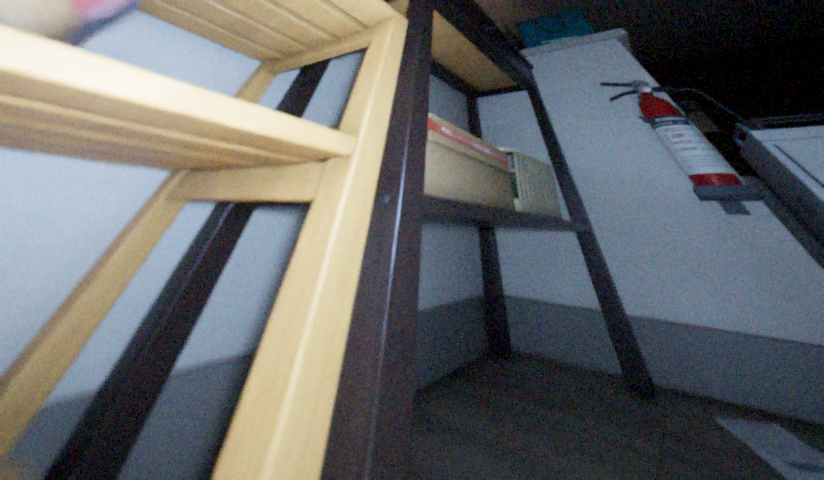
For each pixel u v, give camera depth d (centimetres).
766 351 41.5
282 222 36.5
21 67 9.1
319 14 33.0
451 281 54.6
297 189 18.8
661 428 33.8
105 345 22.3
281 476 9.1
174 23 36.0
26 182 23.1
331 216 15.3
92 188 25.6
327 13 32.7
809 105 267.9
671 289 50.6
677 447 30.8
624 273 54.8
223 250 27.0
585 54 99.3
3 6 10.2
